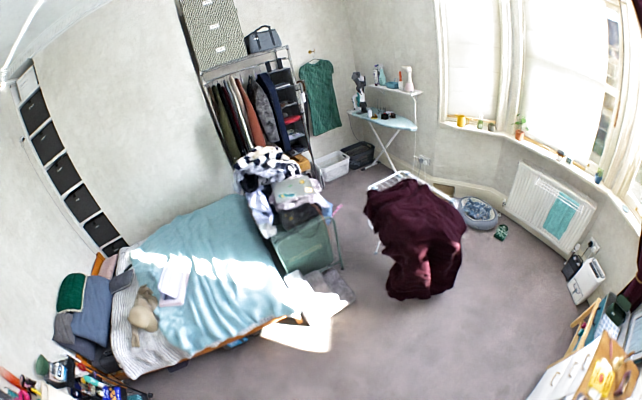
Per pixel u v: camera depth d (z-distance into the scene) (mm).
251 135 2259
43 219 1230
